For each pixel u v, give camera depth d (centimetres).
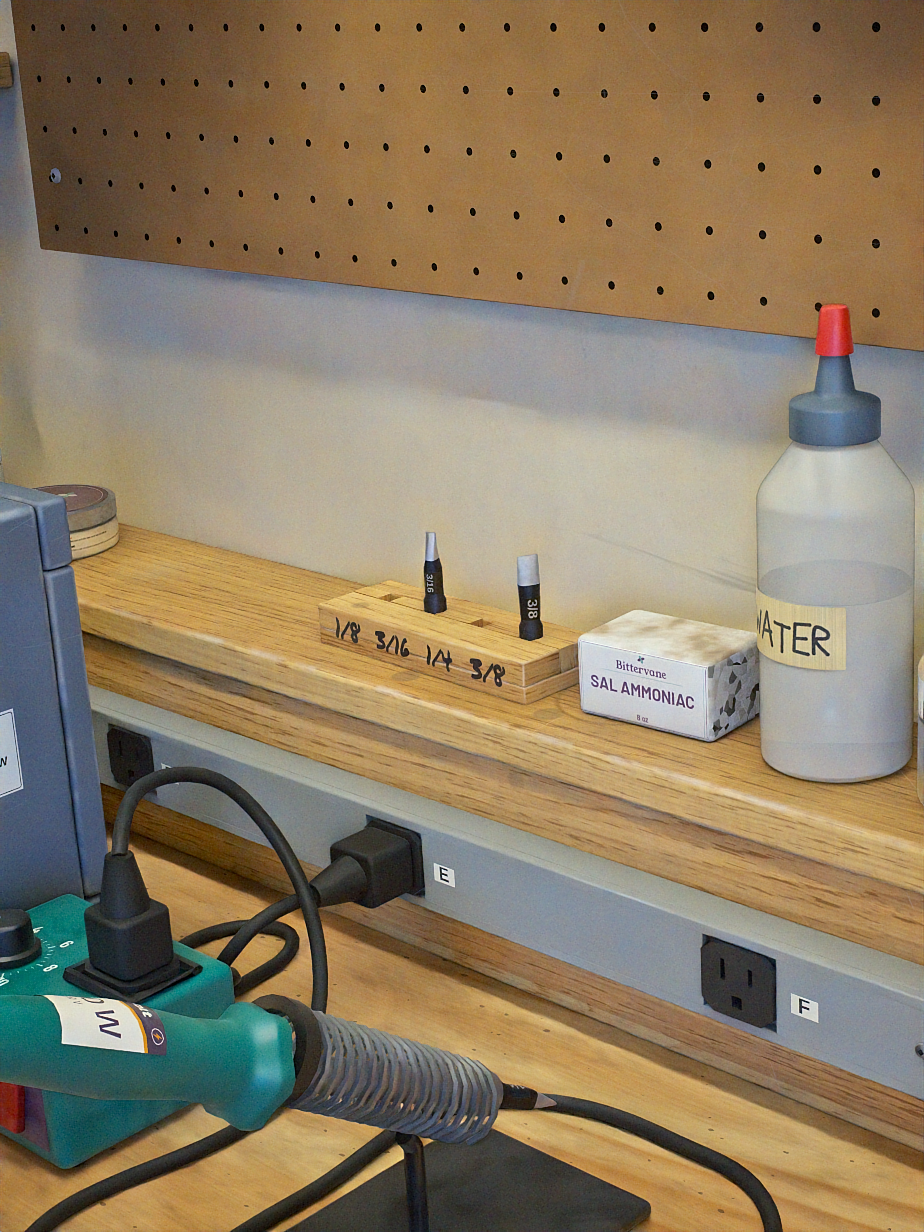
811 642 79.0
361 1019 91.4
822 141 79.2
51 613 90.6
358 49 94.6
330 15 95.2
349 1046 68.2
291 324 106.8
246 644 99.9
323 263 99.9
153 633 104.2
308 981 94.9
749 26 80.0
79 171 111.0
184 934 99.9
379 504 105.8
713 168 82.9
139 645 105.4
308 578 108.9
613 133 85.9
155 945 83.2
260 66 99.3
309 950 97.7
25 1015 59.4
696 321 85.5
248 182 102.0
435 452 102.0
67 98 110.1
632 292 87.4
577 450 95.6
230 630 101.9
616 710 87.7
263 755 99.4
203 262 106.0
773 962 79.6
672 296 86.0
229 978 85.1
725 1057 85.3
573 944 86.4
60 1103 80.0
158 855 108.4
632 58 84.2
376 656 96.7
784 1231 75.5
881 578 78.2
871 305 79.6
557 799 88.0
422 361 101.0
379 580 107.3
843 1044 77.7
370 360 103.5
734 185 82.5
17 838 91.3
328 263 99.7
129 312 115.8
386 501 105.4
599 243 87.9
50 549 89.9
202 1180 80.6
